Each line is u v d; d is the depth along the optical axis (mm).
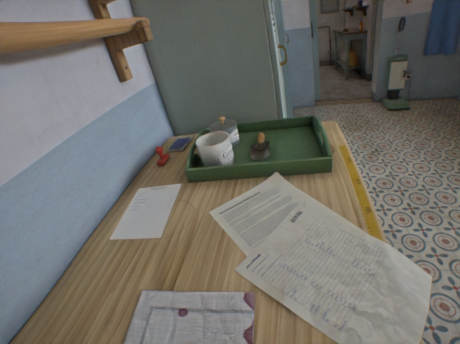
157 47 839
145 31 608
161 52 849
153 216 595
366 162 1972
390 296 317
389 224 1398
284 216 507
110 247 532
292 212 505
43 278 445
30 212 431
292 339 305
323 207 503
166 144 960
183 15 752
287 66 1935
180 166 781
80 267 494
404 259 368
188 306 374
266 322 334
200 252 473
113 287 436
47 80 470
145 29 606
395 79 2625
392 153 1999
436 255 1146
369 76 3829
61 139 512
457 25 2196
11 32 311
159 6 741
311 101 3233
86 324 376
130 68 770
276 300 360
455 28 2214
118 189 711
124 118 746
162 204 629
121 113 731
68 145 532
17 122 409
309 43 2752
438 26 2285
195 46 817
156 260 476
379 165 1900
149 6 745
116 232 571
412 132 2222
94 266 490
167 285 422
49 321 391
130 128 777
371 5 3182
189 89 931
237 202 576
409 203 1492
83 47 566
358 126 2537
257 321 338
